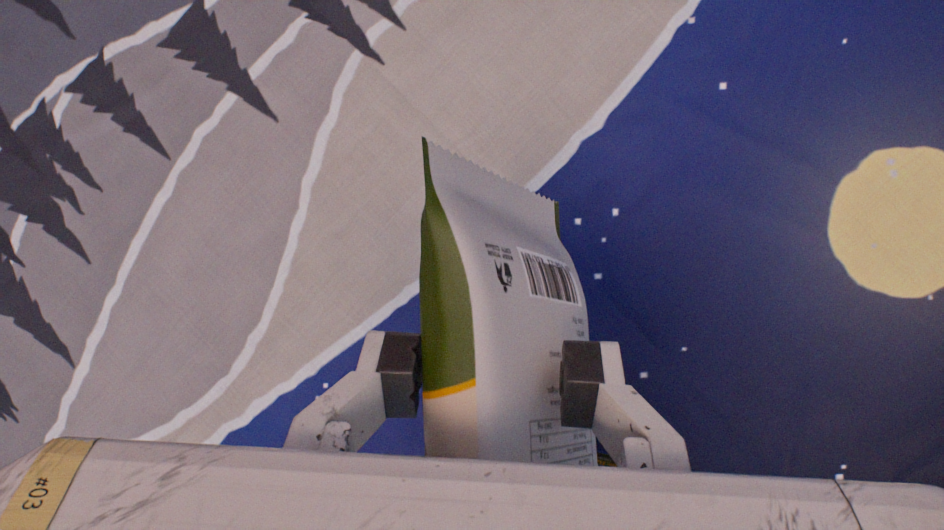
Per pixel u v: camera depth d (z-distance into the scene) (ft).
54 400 1.673
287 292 1.577
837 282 1.415
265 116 1.561
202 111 1.580
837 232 1.410
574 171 1.474
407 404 0.566
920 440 1.411
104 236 1.631
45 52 1.625
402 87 1.513
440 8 1.494
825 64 1.395
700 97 1.431
